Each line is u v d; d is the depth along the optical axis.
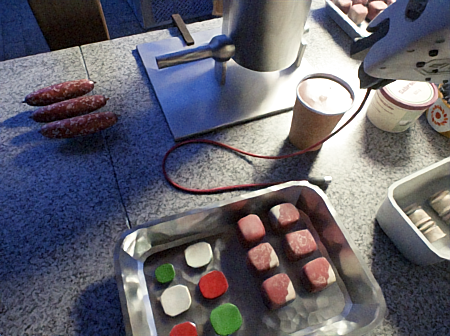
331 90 0.500
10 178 0.515
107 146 0.561
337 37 0.746
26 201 0.495
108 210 0.491
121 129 0.577
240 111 0.597
